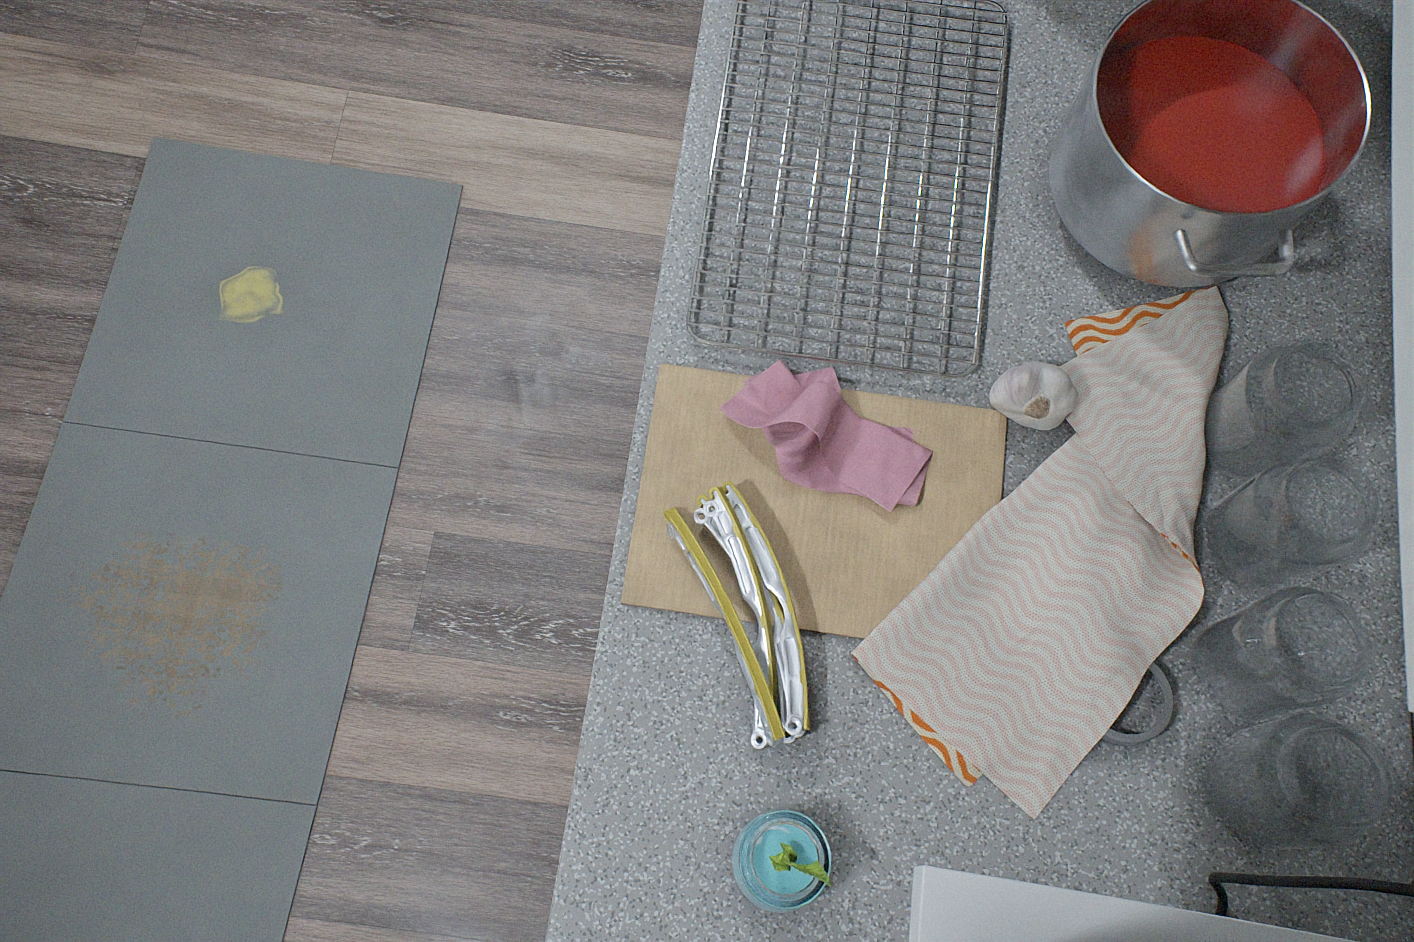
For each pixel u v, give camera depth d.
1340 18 1.252
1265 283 1.163
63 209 2.152
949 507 1.082
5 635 1.928
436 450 2.042
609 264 2.156
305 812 1.860
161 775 1.871
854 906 0.984
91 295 2.106
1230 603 1.069
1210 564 1.079
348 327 2.099
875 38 1.233
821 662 1.041
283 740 1.890
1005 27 1.221
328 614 1.950
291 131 2.214
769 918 0.979
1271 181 1.101
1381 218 1.186
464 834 1.861
